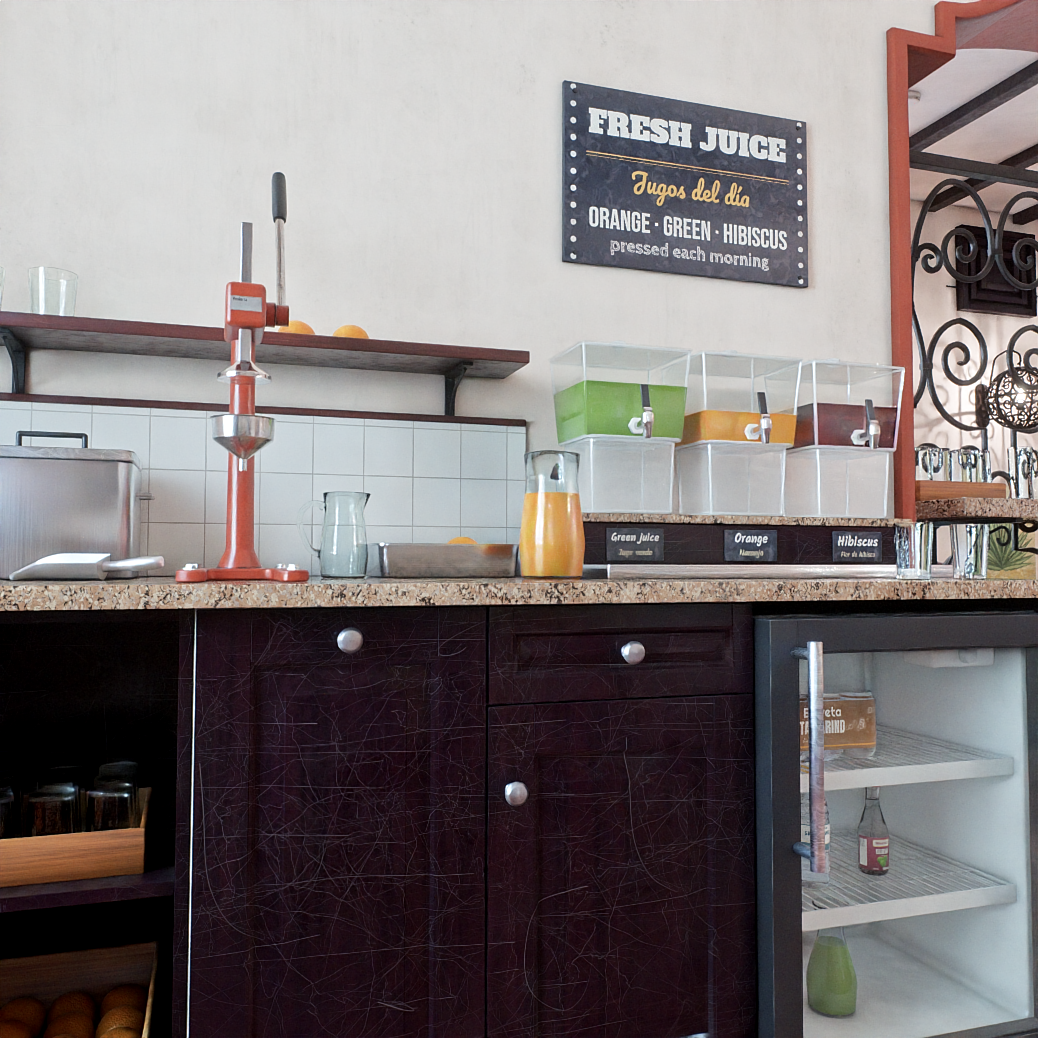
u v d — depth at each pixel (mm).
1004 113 4895
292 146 1862
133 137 1770
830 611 1620
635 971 1389
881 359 2282
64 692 1673
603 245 2048
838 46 2283
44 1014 1501
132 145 1768
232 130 1827
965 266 6101
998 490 2701
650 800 1409
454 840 1312
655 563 1808
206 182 1807
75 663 1680
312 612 1266
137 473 1583
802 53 2250
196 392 1784
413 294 1925
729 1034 1431
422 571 1671
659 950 1403
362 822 1275
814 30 2263
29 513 1450
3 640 1646
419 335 1925
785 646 1446
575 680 1379
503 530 1952
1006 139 5197
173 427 1759
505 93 2008
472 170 1977
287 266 1848
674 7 2146
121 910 1686
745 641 1470
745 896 1450
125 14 1775
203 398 1788
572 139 2036
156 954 1547
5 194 1697
